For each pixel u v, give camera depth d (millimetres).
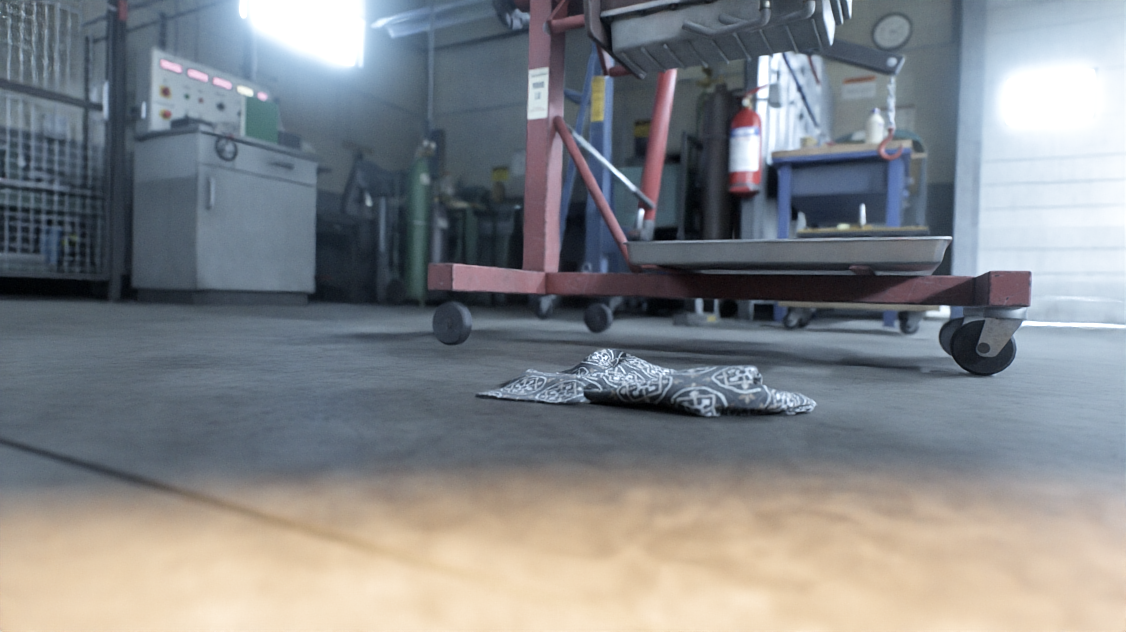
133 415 465
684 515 283
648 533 260
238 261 3438
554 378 626
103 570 212
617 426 477
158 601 192
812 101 4799
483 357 979
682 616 192
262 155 3543
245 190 3460
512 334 1595
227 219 3374
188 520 259
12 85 3051
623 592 207
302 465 346
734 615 194
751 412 540
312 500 288
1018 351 1511
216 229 3322
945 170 5767
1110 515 301
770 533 264
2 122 4651
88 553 225
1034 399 691
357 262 6944
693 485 330
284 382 653
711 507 295
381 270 5270
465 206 5508
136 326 1475
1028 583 223
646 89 7125
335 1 7195
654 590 209
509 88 7988
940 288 1081
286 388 614
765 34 1197
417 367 821
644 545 247
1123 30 5124
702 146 3806
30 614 182
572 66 7566
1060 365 1146
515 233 7349
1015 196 5384
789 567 230
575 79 7547
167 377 664
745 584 215
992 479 358
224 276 3370
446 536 250
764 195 3253
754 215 3179
